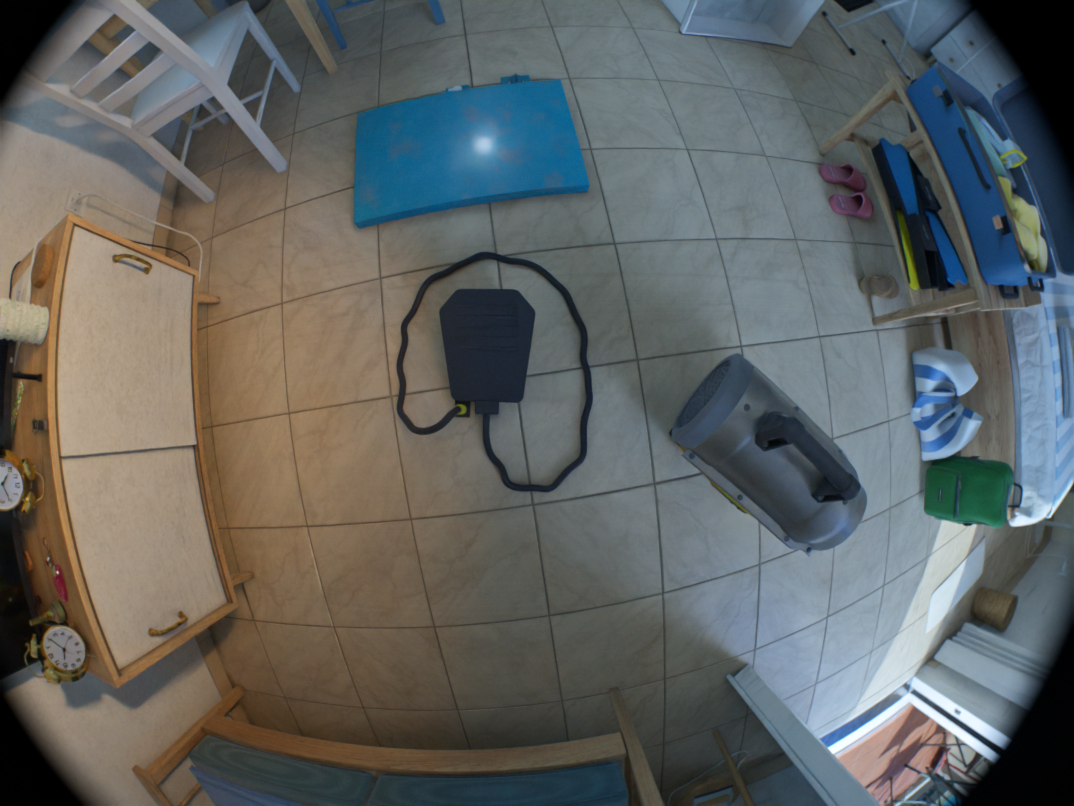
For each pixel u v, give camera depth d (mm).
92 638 347
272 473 976
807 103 1029
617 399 984
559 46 1030
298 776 593
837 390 985
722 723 943
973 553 949
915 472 974
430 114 975
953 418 862
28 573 327
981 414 815
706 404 693
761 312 993
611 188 1005
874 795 892
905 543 964
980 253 495
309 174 1009
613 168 1008
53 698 270
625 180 1007
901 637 946
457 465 978
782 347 990
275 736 720
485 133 972
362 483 976
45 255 354
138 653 449
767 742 935
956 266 746
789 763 867
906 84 539
